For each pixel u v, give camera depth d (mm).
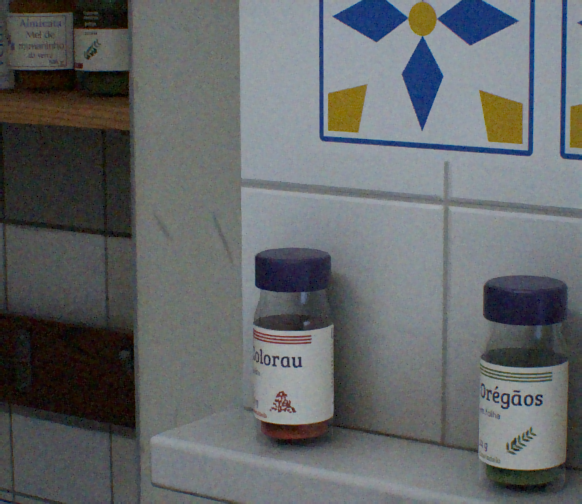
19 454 1917
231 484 937
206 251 1291
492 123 897
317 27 953
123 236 1784
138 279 1334
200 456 947
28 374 1855
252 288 1005
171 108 1292
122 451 1825
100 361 1794
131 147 1319
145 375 1343
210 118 1271
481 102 899
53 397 1841
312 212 973
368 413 969
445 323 931
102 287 1810
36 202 1849
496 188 902
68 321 1826
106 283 1807
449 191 919
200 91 1273
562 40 867
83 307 1830
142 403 1349
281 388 934
